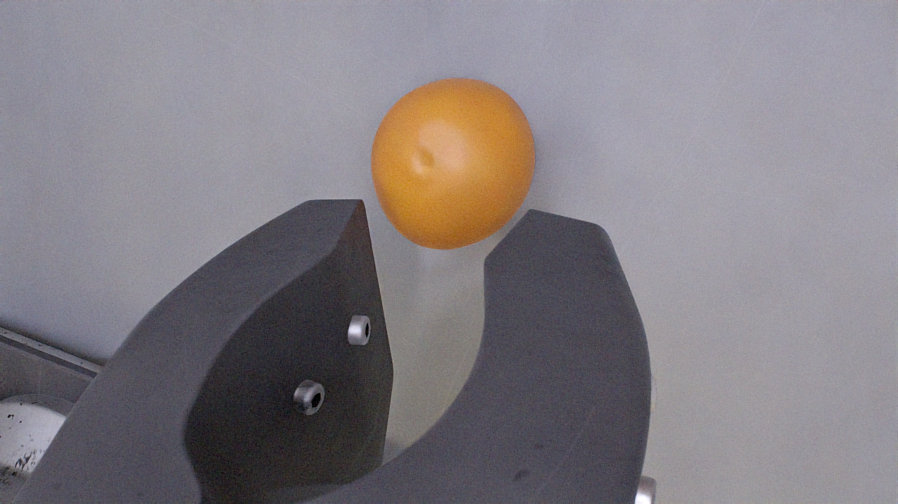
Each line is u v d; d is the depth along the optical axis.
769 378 0.214
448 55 0.222
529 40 0.214
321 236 0.126
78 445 0.085
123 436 0.085
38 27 0.263
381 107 0.232
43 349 0.288
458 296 0.238
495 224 0.191
